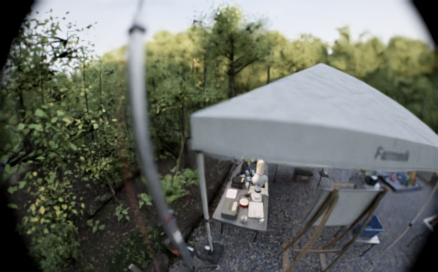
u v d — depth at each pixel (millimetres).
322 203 787
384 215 963
